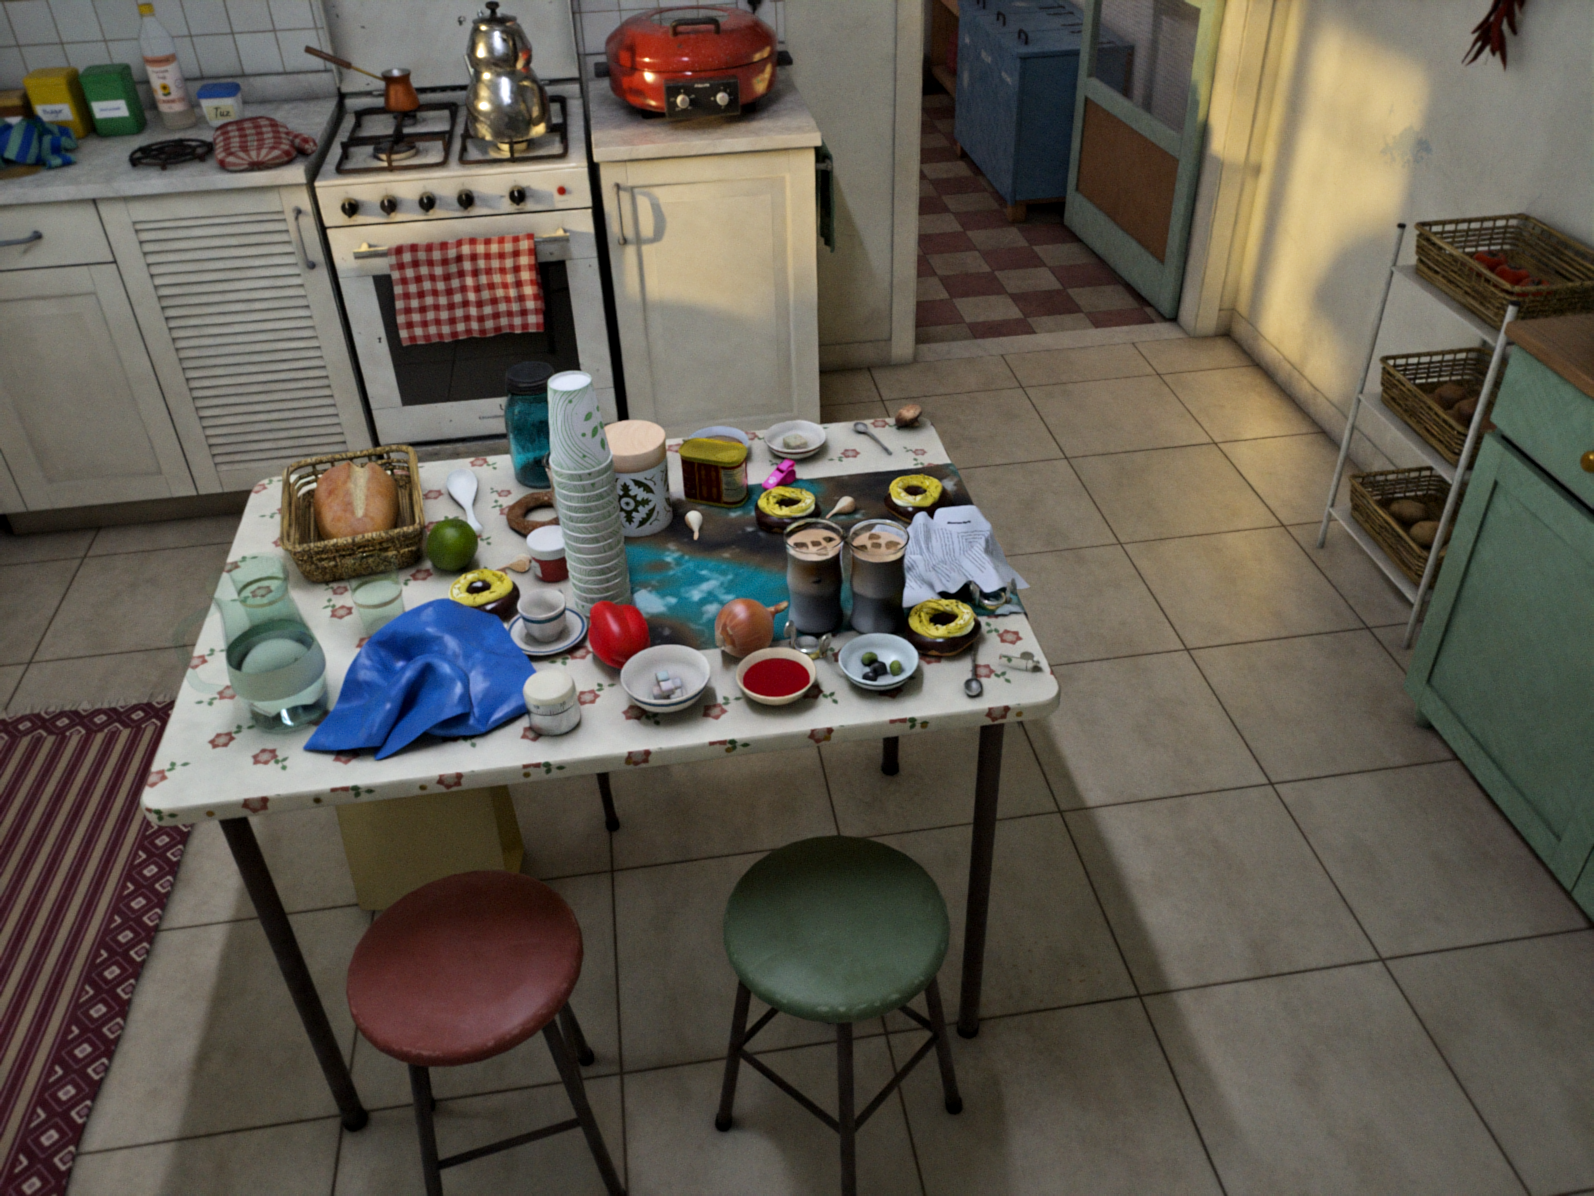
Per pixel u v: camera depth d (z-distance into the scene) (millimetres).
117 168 2878
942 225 4958
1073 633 2917
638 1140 1952
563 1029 1883
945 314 4307
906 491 1946
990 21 4964
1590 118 2518
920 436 2134
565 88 3339
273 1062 2074
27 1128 1980
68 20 3125
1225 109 3725
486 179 2925
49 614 3064
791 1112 1983
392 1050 1562
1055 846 2405
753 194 3055
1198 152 3897
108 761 2637
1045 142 4788
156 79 3033
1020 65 4610
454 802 2199
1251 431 3633
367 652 1643
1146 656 2846
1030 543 3210
